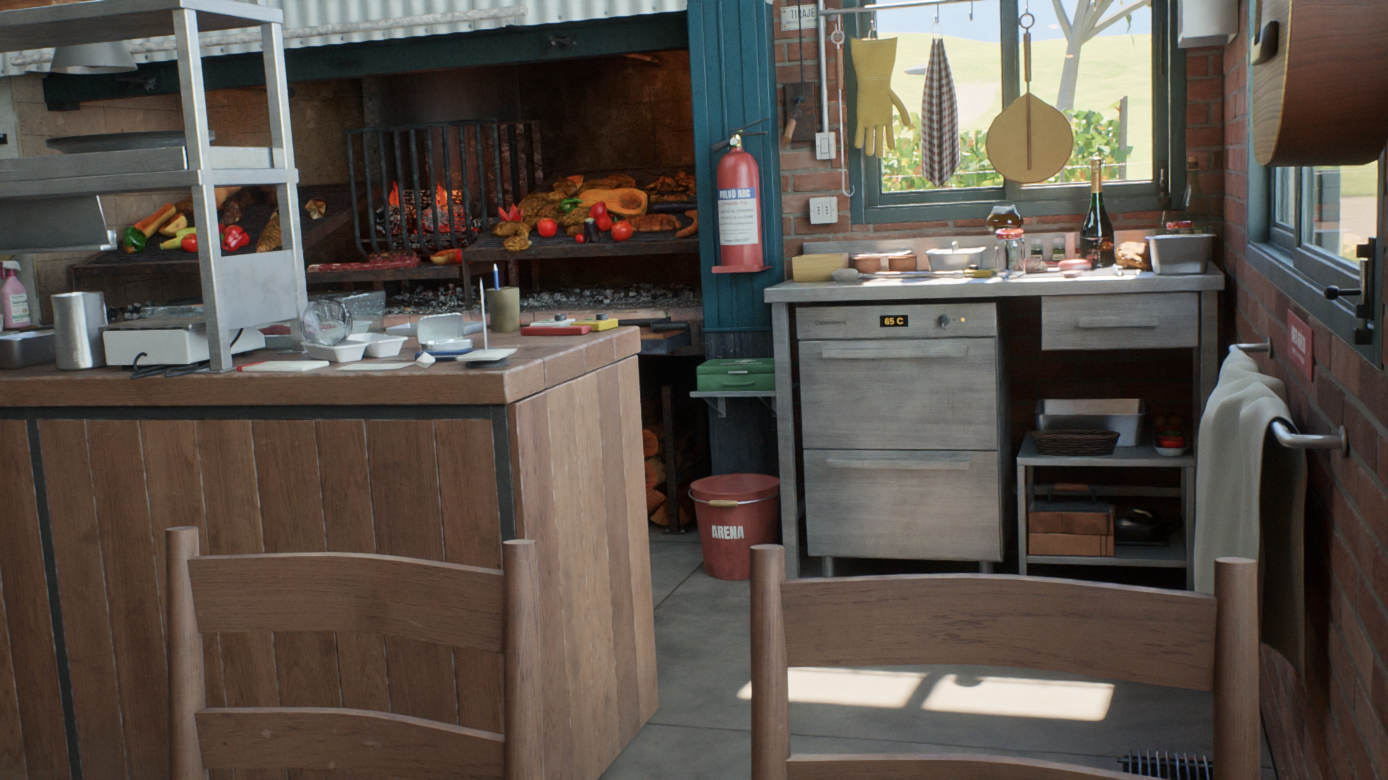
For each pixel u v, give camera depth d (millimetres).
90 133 5575
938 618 1034
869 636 1046
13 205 3054
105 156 2582
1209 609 960
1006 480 4003
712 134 4297
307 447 2549
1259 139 1358
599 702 2773
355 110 5946
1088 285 3596
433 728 1156
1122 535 3904
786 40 4285
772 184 4265
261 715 1214
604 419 2813
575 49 4628
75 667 2798
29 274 5298
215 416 2599
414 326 3169
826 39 4248
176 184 2533
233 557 1215
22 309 5262
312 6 4665
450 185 5391
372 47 4881
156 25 2688
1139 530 3885
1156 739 2860
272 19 2735
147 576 2706
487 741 1132
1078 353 4166
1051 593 1005
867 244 4275
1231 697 951
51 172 2624
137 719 2770
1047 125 3999
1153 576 3978
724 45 4241
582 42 4637
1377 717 1599
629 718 2939
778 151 4333
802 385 3917
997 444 3781
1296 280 2285
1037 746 2857
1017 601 1016
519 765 1111
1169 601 971
